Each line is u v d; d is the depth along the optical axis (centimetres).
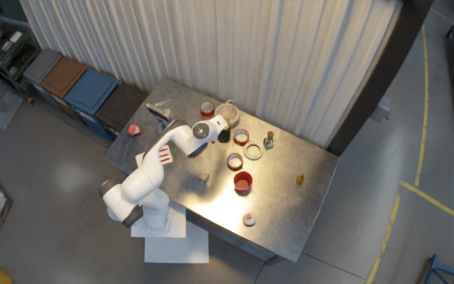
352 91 131.2
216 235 228.7
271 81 158.7
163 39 174.7
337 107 147.2
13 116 307.7
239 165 171.4
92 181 269.4
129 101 231.5
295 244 155.0
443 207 242.8
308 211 163.0
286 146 181.3
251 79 165.2
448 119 292.4
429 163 267.2
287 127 187.1
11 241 238.3
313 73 137.1
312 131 175.2
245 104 189.0
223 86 183.0
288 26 121.3
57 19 215.6
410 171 264.5
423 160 269.2
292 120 178.2
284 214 162.8
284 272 230.1
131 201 113.7
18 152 285.2
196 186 171.5
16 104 314.8
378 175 264.6
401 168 266.6
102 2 167.5
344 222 246.5
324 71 129.6
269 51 137.7
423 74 324.5
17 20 249.8
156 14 157.1
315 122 166.6
